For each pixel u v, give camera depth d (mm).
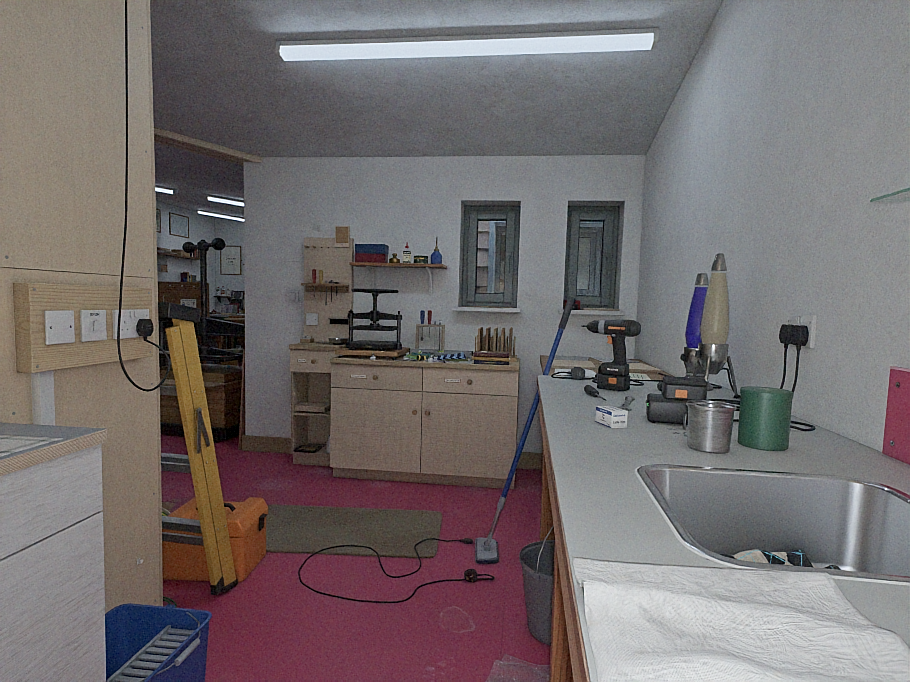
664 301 3049
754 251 1874
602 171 3741
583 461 1039
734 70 2138
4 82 1316
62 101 1475
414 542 2689
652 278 3360
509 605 2170
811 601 561
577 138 3521
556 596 1327
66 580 1163
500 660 1838
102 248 1626
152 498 1889
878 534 934
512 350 3921
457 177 3870
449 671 1776
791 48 1675
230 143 3847
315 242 3975
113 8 1641
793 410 1565
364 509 3094
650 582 589
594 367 2969
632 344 3810
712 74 2398
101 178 1614
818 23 1524
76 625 1195
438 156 3874
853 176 1325
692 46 2602
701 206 2466
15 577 1046
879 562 926
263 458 4049
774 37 1797
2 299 1327
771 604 545
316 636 1941
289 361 4145
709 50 2454
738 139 2063
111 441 1690
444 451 3503
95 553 1238
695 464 1041
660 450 1135
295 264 4075
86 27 1546
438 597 2214
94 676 1253
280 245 4078
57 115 1461
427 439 3511
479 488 3518
